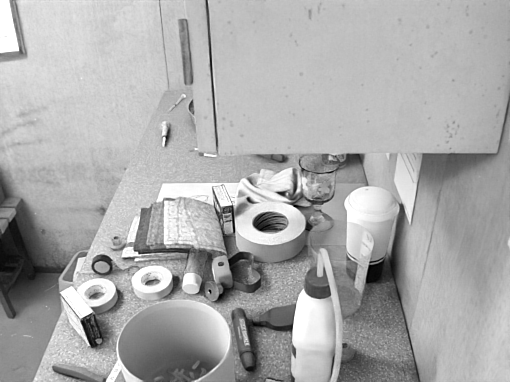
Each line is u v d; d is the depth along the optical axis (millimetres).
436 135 467
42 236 2200
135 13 1649
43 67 1762
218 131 475
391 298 889
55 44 1713
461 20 405
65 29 1682
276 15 413
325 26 416
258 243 965
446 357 623
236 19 416
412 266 814
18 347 1931
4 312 2100
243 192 1192
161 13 1648
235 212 1133
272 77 443
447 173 639
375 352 787
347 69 436
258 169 1291
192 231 990
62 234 2188
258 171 1283
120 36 1695
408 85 441
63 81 1791
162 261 1000
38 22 1668
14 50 1712
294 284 932
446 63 428
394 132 467
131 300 908
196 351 749
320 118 463
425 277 737
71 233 2182
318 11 409
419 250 773
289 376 757
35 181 2038
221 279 907
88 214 2120
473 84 437
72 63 1752
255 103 457
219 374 603
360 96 449
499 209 476
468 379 538
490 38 412
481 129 461
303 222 1017
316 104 456
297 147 480
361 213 836
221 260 935
